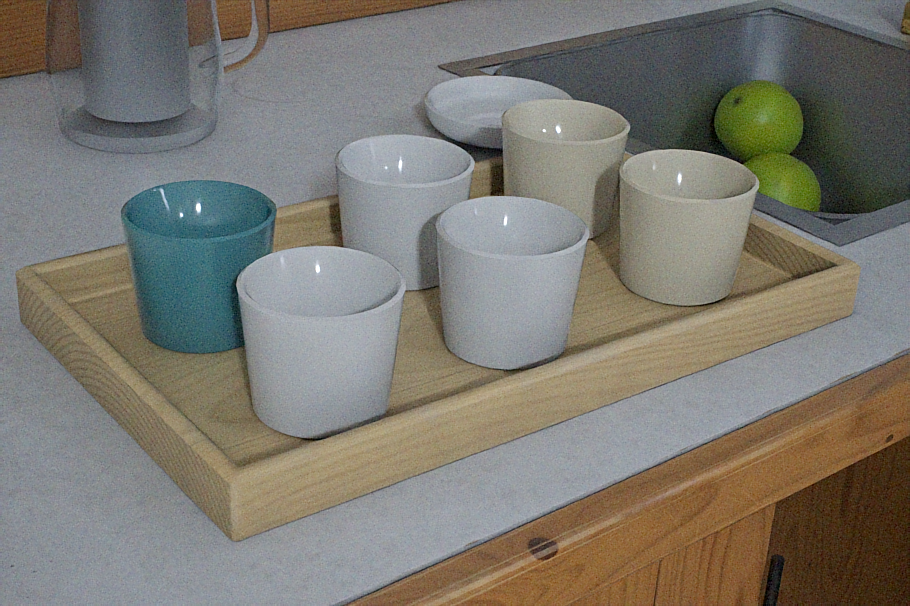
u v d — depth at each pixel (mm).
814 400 638
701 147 1202
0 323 662
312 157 860
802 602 1498
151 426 562
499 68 1027
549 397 599
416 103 952
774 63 1199
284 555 522
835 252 778
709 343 651
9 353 639
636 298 700
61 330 620
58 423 591
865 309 720
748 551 673
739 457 595
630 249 694
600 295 701
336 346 551
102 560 514
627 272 702
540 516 554
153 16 831
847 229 802
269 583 507
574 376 603
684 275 684
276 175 833
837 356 675
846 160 1174
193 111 918
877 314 715
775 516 1496
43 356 638
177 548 522
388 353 572
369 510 549
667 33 1129
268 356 559
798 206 1130
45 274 654
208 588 503
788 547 1493
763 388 645
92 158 841
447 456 576
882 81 1132
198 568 513
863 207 1171
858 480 1396
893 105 1129
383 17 1122
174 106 864
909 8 1143
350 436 542
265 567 515
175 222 656
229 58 1015
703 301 694
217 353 632
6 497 544
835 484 1421
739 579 677
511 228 660
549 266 606
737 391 642
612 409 623
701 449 598
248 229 655
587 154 725
